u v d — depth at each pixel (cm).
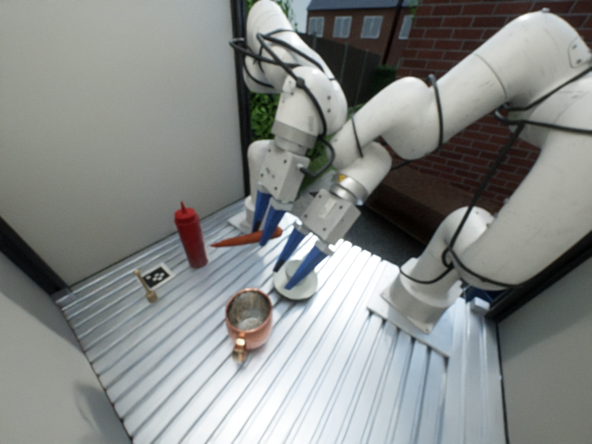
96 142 44.4
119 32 40.6
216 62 57.6
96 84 40.9
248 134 74.3
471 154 213.5
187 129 58.7
